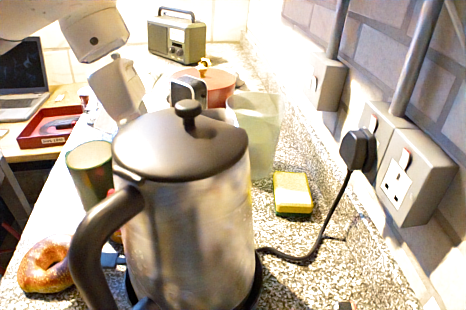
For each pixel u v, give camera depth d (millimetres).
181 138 232
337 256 457
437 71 298
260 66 946
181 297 282
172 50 970
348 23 463
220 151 230
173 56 1001
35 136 776
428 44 286
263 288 398
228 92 723
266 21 952
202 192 221
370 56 416
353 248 456
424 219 326
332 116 560
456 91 278
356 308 393
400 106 335
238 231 275
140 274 276
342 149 384
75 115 966
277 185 519
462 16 248
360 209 437
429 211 318
